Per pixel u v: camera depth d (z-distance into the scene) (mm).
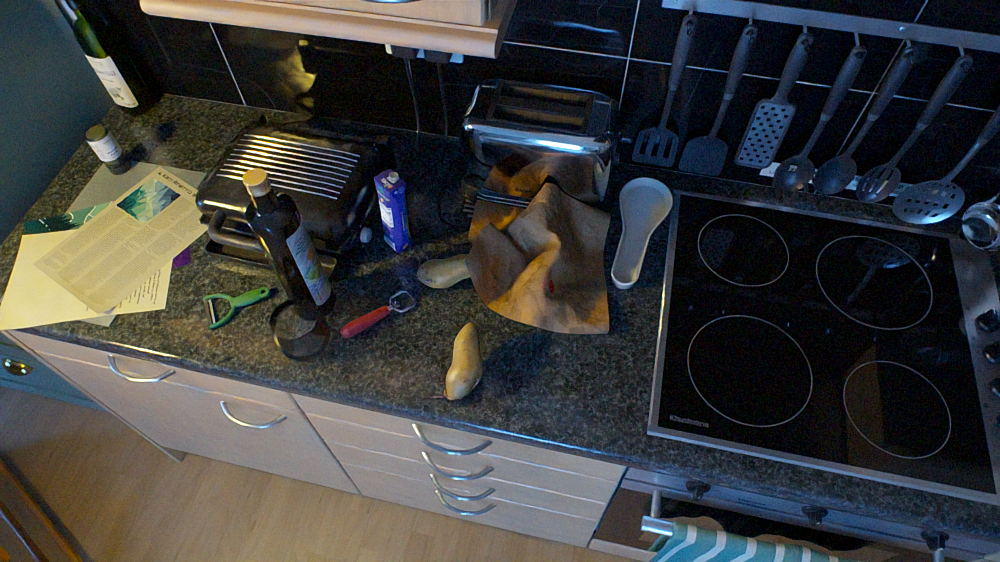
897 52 955
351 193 1104
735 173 1228
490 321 1082
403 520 1785
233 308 1092
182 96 1406
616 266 1128
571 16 1032
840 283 1109
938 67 957
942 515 895
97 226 1204
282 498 1822
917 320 1066
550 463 1108
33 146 1263
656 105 1139
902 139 1077
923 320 1065
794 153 1156
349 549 1744
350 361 1044
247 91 1347
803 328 1061
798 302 1089
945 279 1110
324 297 1053
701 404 990
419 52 1150
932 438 953
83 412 1974
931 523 895
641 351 1047
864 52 891
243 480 1852
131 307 1105
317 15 758
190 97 1402
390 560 1727
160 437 1662
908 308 1079
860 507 908
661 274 1129
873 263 1131
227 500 1821
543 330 1071
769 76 1039
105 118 1376
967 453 939
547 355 1045
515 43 1100
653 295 1106
